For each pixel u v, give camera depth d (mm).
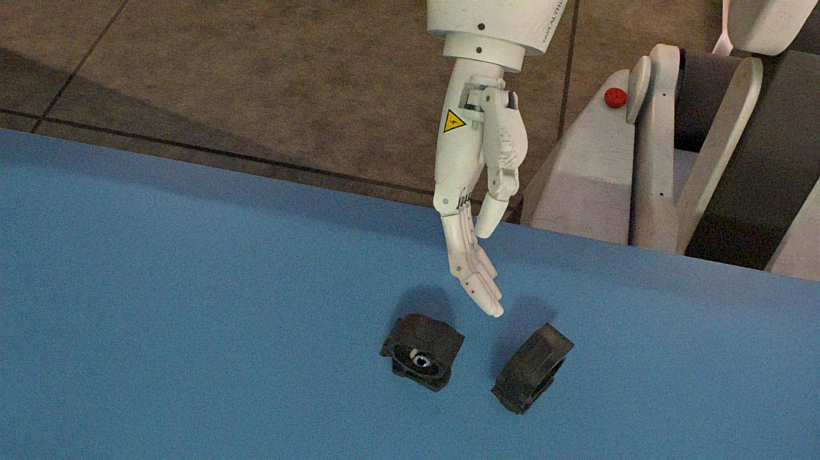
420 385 515
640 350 535
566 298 560
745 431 501
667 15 1956
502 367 525
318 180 1587
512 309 553
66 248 575
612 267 578
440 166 443
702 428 501
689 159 1202
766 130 797
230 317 543
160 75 1769
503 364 526
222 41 1847
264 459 481
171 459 480
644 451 491
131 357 522
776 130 794
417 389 513
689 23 1939
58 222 590
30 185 612
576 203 1093
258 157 1622
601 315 552
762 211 869
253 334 535
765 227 883
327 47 1843
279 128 1675
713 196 874
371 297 556
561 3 436
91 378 512
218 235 586
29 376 511
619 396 514
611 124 1191
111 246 577
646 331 545
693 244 927
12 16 1888
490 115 408
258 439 489
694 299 562
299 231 591
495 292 490
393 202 610
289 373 518
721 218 889
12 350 522
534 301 558
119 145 1633
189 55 1813
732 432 500
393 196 1566
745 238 901
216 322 540
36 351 522
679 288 568
